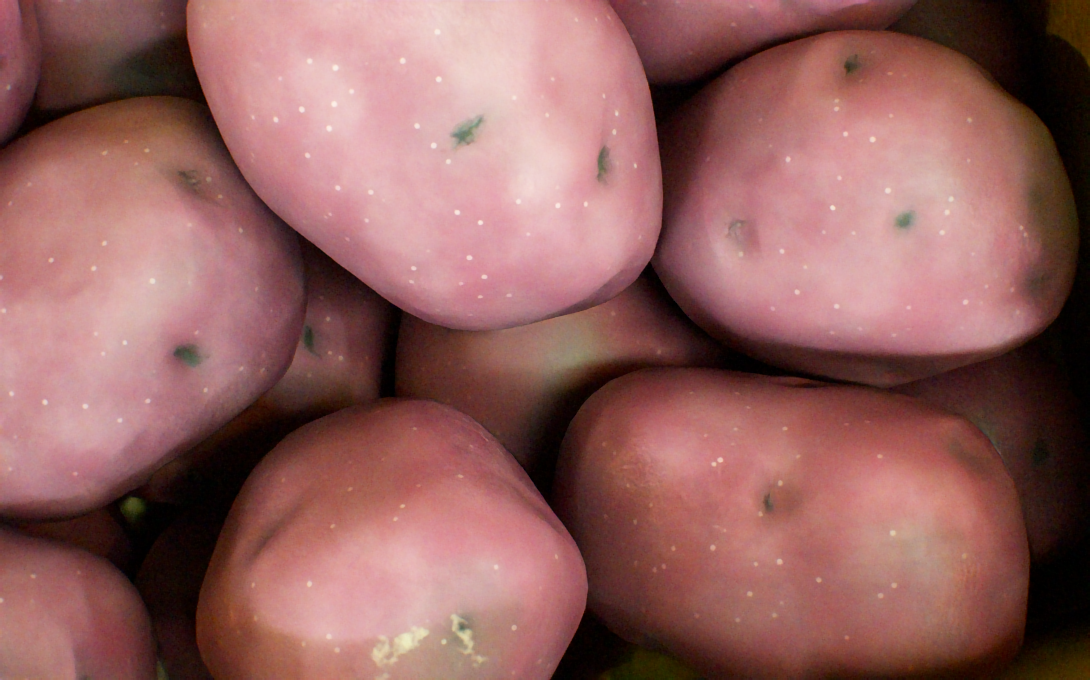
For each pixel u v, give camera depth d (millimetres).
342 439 432
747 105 445
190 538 488
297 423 493
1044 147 446
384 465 422
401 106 416
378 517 412
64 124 462
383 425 432
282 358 463
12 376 441
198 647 481
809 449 429
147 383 441
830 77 437
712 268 448
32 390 441
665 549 431
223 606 426
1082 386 538
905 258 433
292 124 419
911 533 419
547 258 428
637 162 437
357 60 415
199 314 443
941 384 481
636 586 436
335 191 423
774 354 459
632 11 461
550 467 478
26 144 461
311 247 508
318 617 410
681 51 466
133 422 444
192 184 447
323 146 419
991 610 432
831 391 447
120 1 483
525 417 474
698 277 451
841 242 434
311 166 422
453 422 435
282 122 420
